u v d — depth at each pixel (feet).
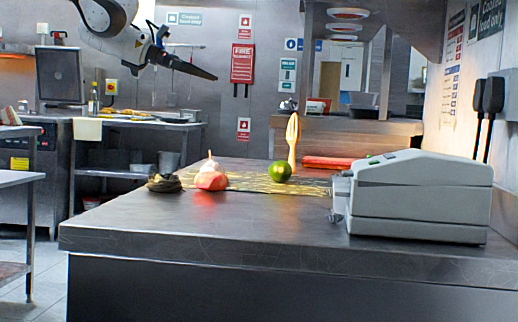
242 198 3.849
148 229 2.779
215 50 16.734
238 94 16.785
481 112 3.609
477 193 2.801
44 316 9.786
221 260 2.739
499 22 4.008
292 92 16.455
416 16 5.953
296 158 6.775
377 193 2.848
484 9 4.416
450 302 2.652
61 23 17.101
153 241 2.763
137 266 2.782
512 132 3.591
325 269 2.694
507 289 2.627
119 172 14.880
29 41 17.244
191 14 16.700
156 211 3.231
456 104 5.108
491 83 3.327
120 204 3.374
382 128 6.609
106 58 17.065
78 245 2.801
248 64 16.526
